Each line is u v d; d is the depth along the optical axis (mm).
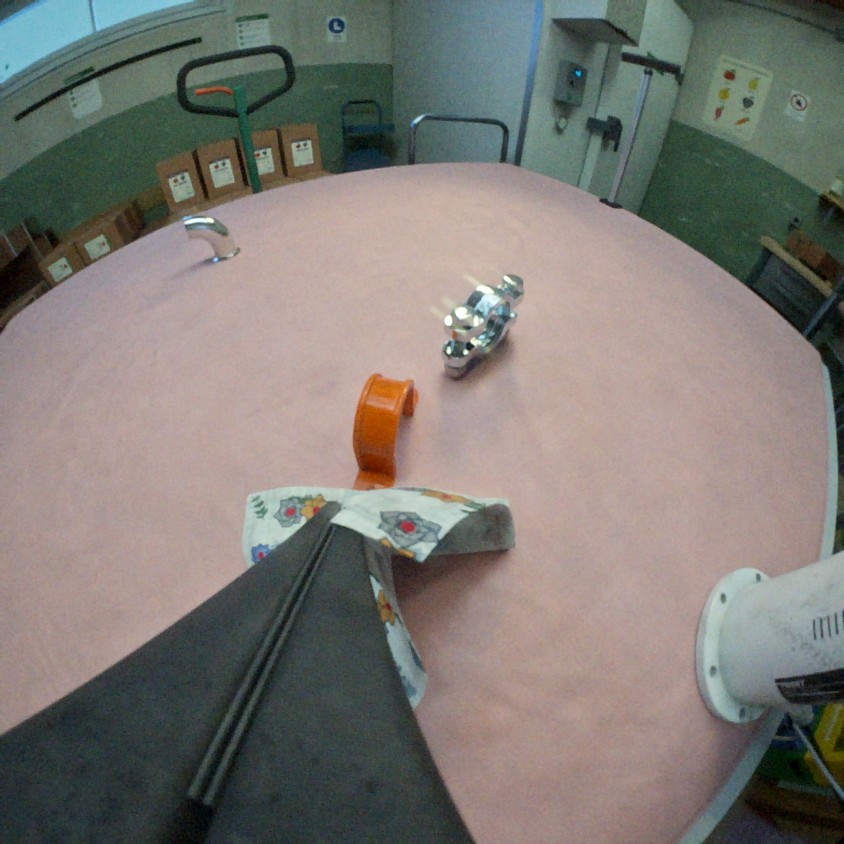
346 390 258
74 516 166
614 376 280
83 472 192
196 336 303
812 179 674
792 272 860
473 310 221
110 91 699
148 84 822
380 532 76
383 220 502
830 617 51
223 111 549
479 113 1238
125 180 1174
